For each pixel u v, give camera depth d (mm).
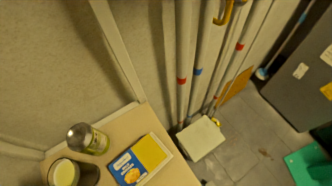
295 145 1068
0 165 239
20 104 274
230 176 1003
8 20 167
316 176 847
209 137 880
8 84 229
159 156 317
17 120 295
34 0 173
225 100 1314
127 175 297
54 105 339
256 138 1141
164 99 685
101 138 320
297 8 826
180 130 1009
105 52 322
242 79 1223
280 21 811
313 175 875
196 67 462
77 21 237
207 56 610
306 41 750
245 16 540
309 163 962
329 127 870
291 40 1321
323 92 779
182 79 452
